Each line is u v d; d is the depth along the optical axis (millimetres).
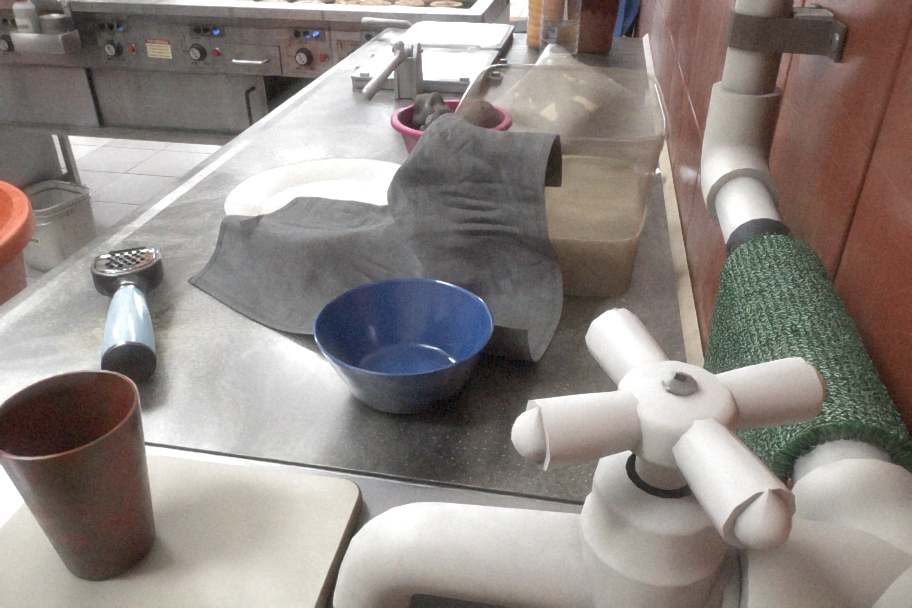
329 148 1096
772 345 240
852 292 300
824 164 351
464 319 612
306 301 701
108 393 426
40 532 454
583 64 1550
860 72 315
